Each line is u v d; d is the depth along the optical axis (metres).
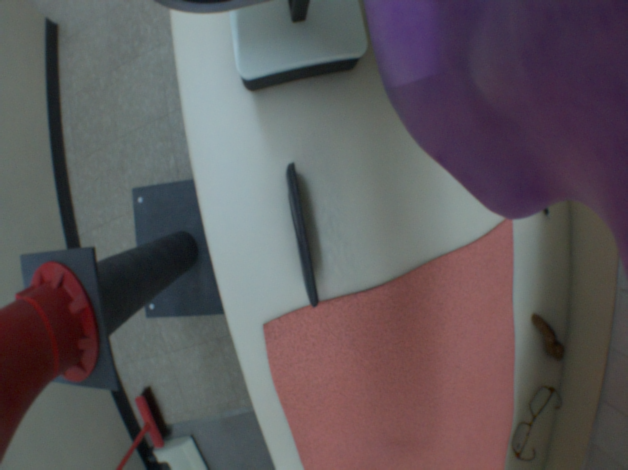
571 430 0.350
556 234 0.341
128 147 1.037
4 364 0.189
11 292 0.578
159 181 1.077
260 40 0.215
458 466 0.352
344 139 0.275
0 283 0.532
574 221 0.336
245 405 1.238
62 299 0.336
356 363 0.298
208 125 0.253
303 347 0.286
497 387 0.344
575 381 0.349
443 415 0.330
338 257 0.286
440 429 0.333
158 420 1.179
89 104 0.976
